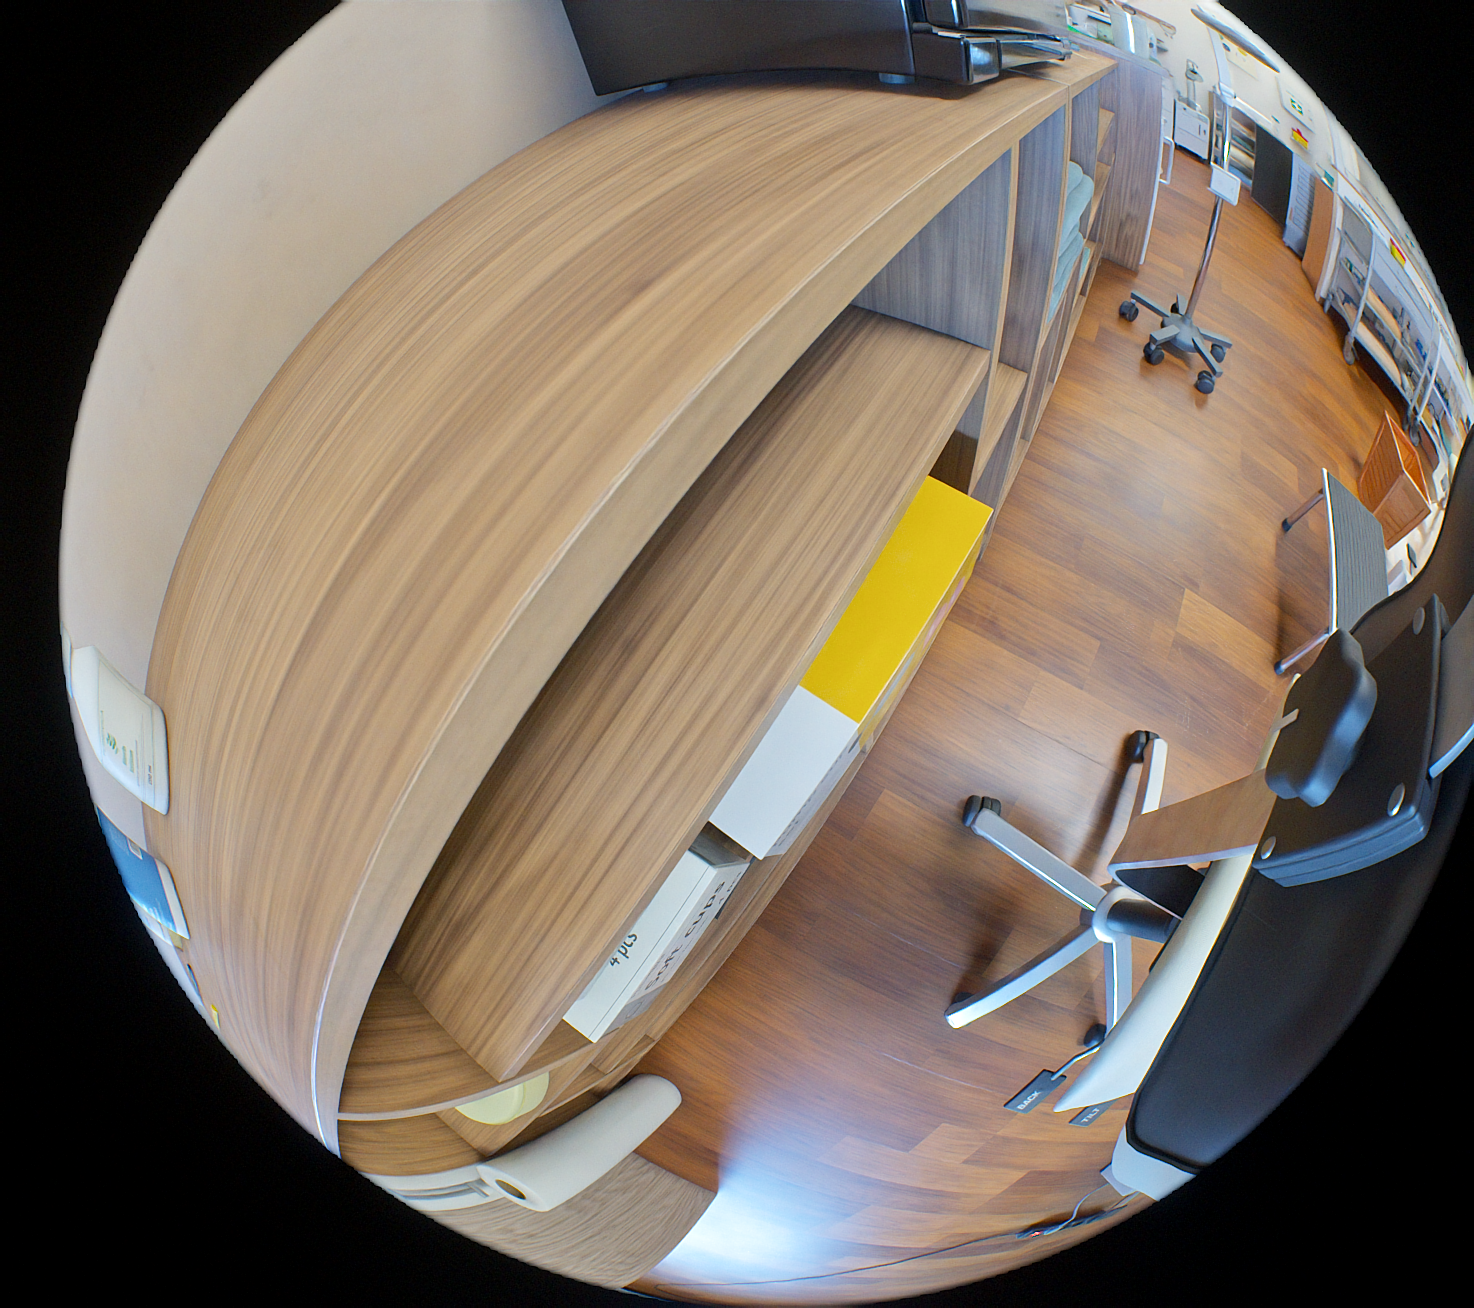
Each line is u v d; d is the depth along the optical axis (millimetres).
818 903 738
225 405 176
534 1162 230
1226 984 101
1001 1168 389
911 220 140
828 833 785
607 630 282
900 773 808
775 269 118
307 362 180
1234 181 534
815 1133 526
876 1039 614
